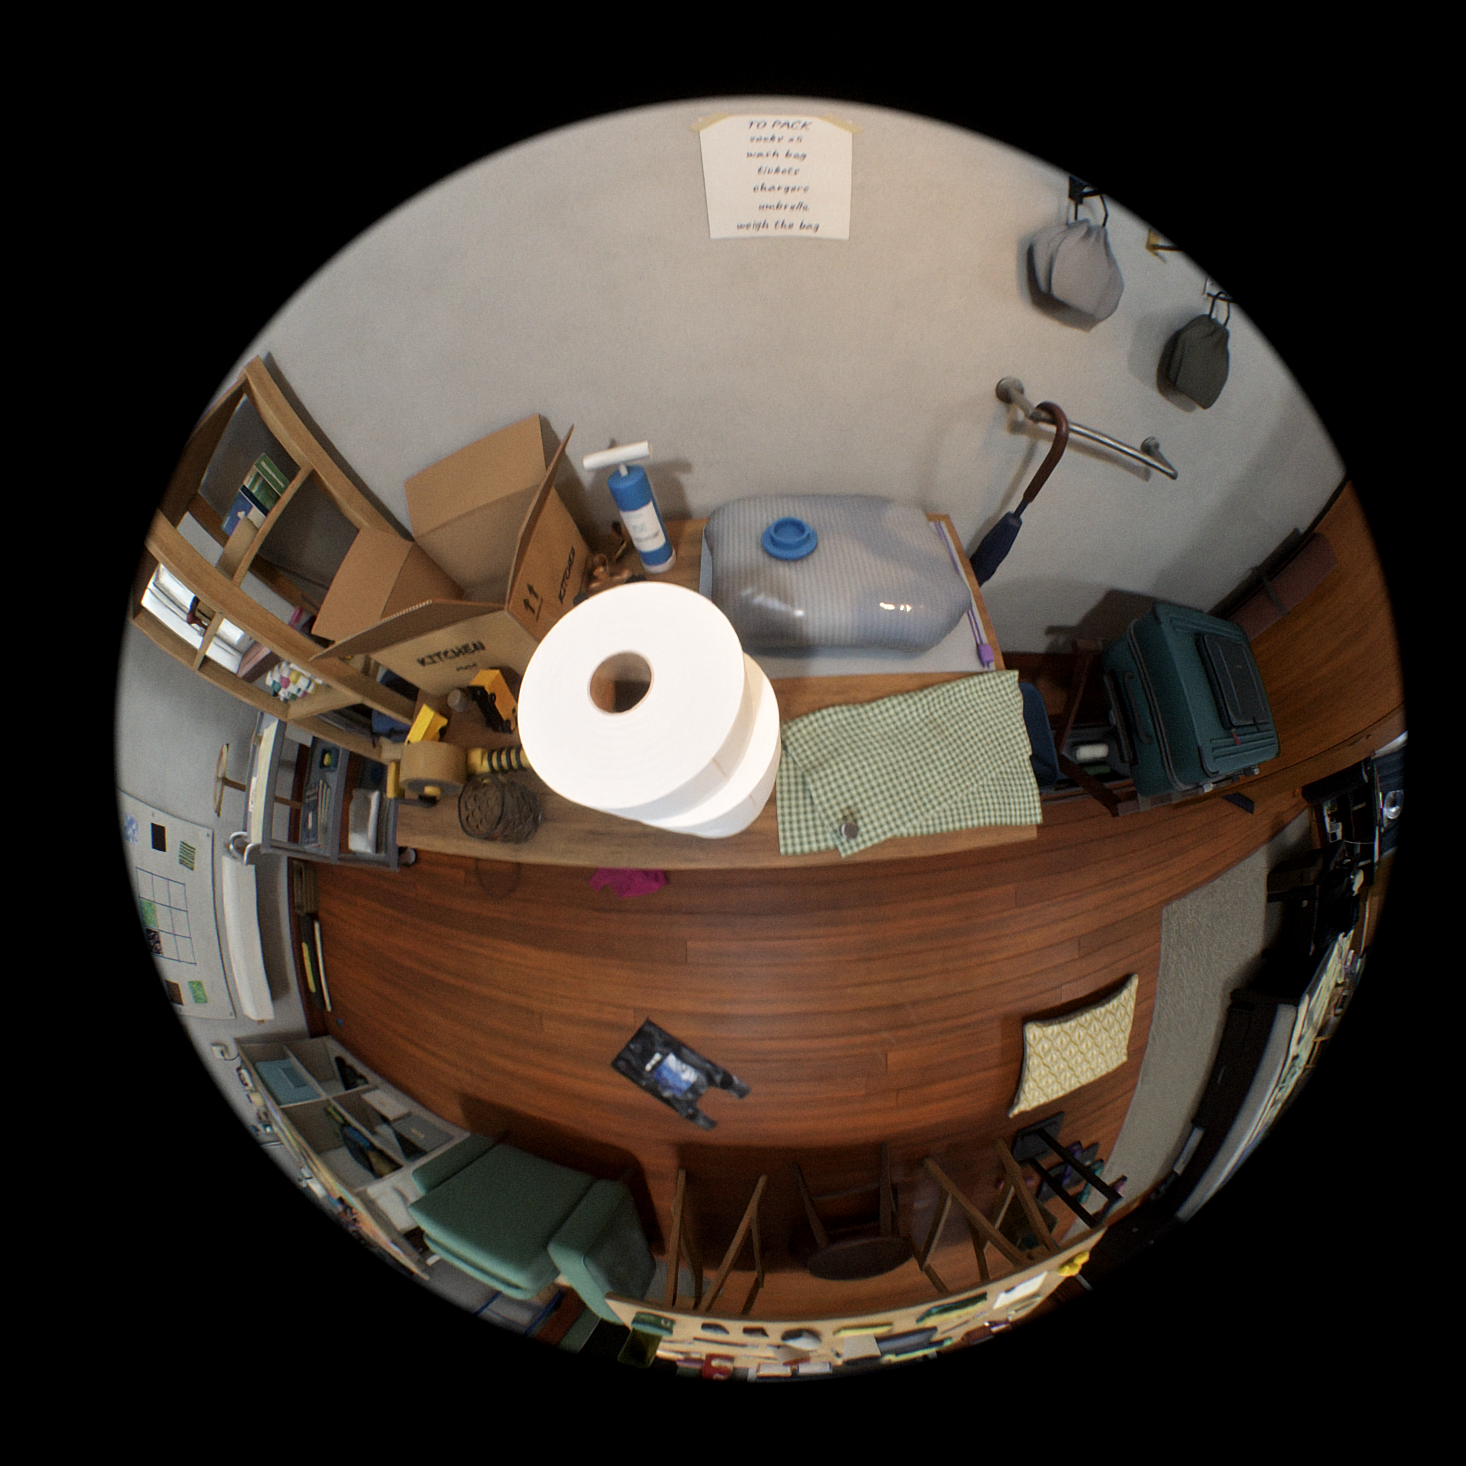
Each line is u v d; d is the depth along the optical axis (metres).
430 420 0.318
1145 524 0.504
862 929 1.068
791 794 0.463
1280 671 0.428
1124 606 0.801
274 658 0.666
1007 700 0.474
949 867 1.100
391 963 1.063
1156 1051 0.711
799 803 0.459
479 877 1.176
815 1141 0.839
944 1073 0.886
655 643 0.205
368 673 0.465
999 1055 0.879
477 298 0.168
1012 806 0.437
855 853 0.438
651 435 0.463
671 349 0.330
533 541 0.414
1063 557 0.675
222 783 0.512
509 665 0.488
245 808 0.510
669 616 0.210
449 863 1.196
